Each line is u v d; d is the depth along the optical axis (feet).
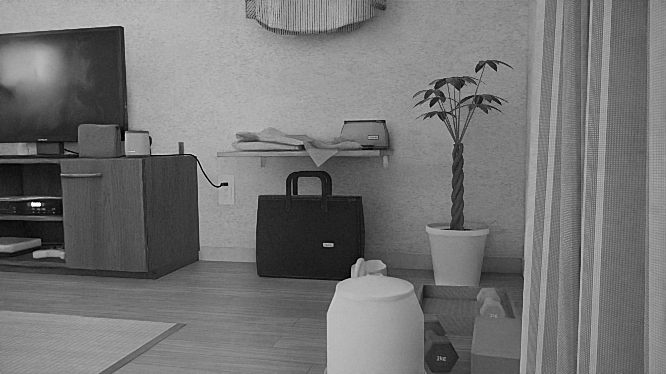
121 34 6.576
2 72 6.983
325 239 6.156
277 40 6.922
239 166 7.181
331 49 6.773
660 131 0.837
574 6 1.273
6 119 7.028
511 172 6.403
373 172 6.779
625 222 1.076
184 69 7.247
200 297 5.567
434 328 4.098
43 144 7.017
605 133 1.109
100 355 4.036
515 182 6.402
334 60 6.776
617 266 1.091
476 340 3.600
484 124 6.429
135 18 7.350
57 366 3.841
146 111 7.426
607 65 1.102
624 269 1.080
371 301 2.645
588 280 1.157
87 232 6.268
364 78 6.709
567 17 1.302
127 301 5.449
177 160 6.798
